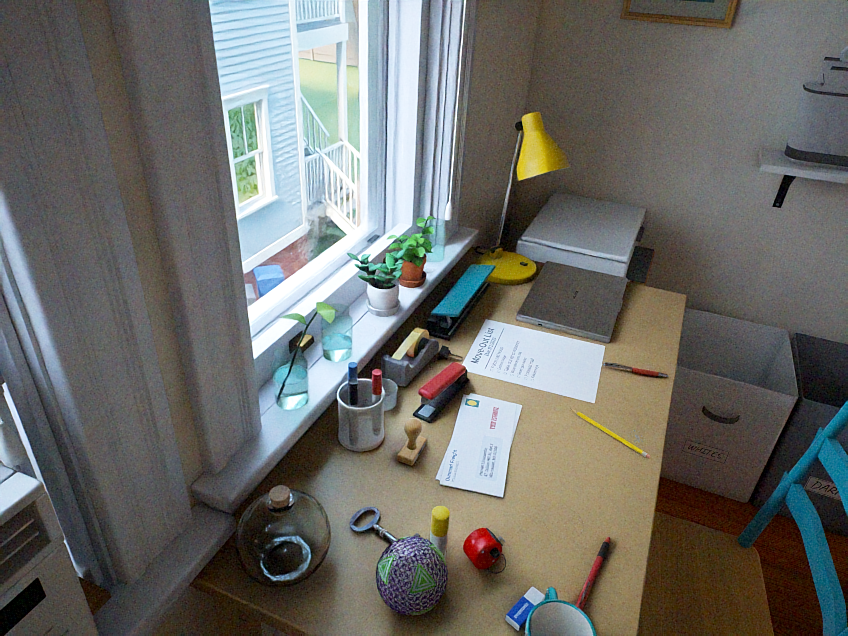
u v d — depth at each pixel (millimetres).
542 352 1364
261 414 1018
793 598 1732
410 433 1037
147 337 704
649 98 1941
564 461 1086
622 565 914
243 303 856
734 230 2027
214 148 728
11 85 503
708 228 2055
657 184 2052
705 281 2142
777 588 1755
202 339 794
